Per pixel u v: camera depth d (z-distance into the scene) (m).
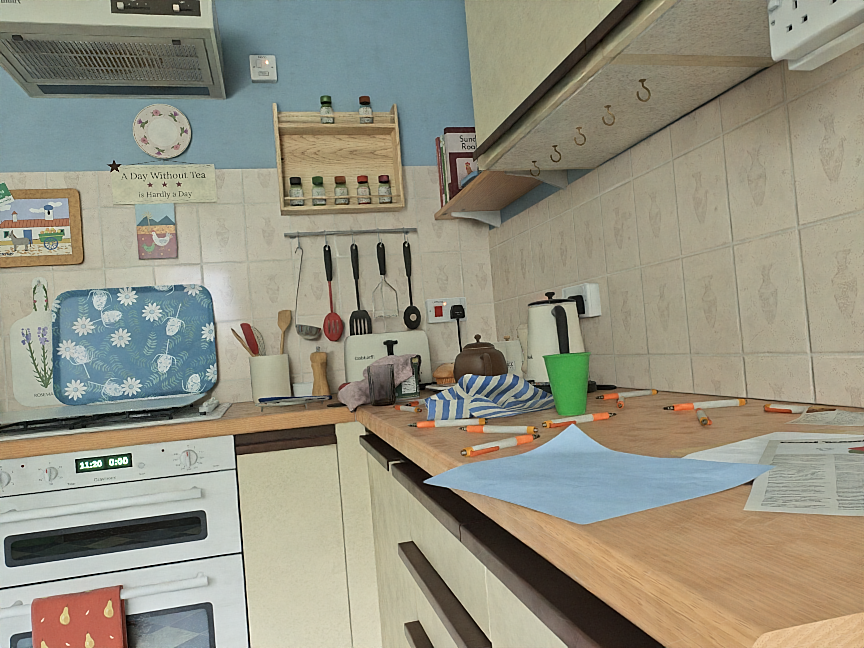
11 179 2.077
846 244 0.943
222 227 2.218
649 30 0.893
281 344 2.185
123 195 2.139
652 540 0.435
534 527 0.534
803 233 1.016
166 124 2.189
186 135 2.196
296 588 1.655
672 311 1.358
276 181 2.266
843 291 0.954
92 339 2.088
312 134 2.290
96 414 1.708
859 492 0.495
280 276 2.255
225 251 2.217
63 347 2.065
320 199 2.231
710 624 0.321
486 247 2.431
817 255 0.993
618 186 1.526
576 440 0.798
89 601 1.483
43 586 1.525
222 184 2.224
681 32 0.907
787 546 0.404
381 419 1.322
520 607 0.655
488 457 0.792
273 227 2.257
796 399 1.054
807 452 0.635
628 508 0.515
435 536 1.001
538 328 1.525
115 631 1.492
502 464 0.737
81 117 2.139
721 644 0.312
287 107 2.293
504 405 1.337
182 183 2.183
